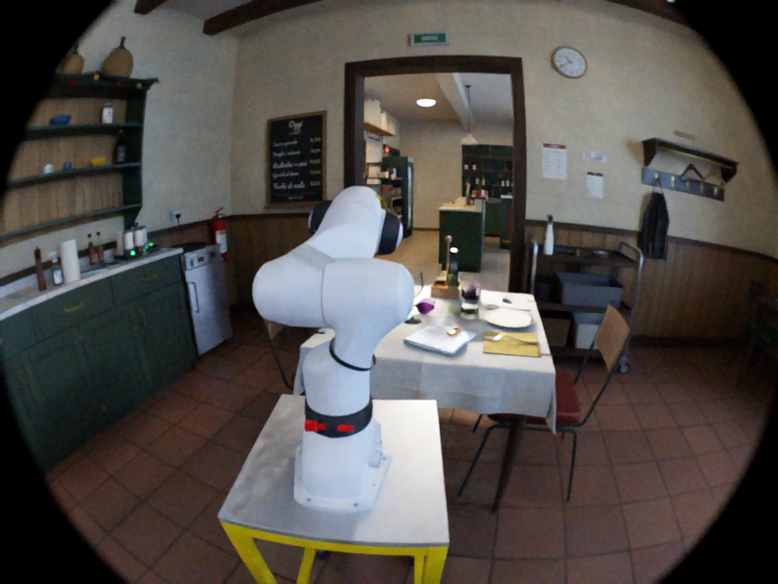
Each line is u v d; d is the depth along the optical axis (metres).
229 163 3.292
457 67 2.605
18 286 1.204
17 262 1.207
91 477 1.150
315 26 2.716
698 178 2.189
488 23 2.361
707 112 1.960
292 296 0.526
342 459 0.549
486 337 1.252
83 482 1.089
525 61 2.391
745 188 2.001
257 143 3.179
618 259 2.314
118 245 1.895
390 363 1.134
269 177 3.211
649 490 1.190
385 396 1.168
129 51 1.545
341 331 0.539
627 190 2.452
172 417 1.841
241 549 0.496
